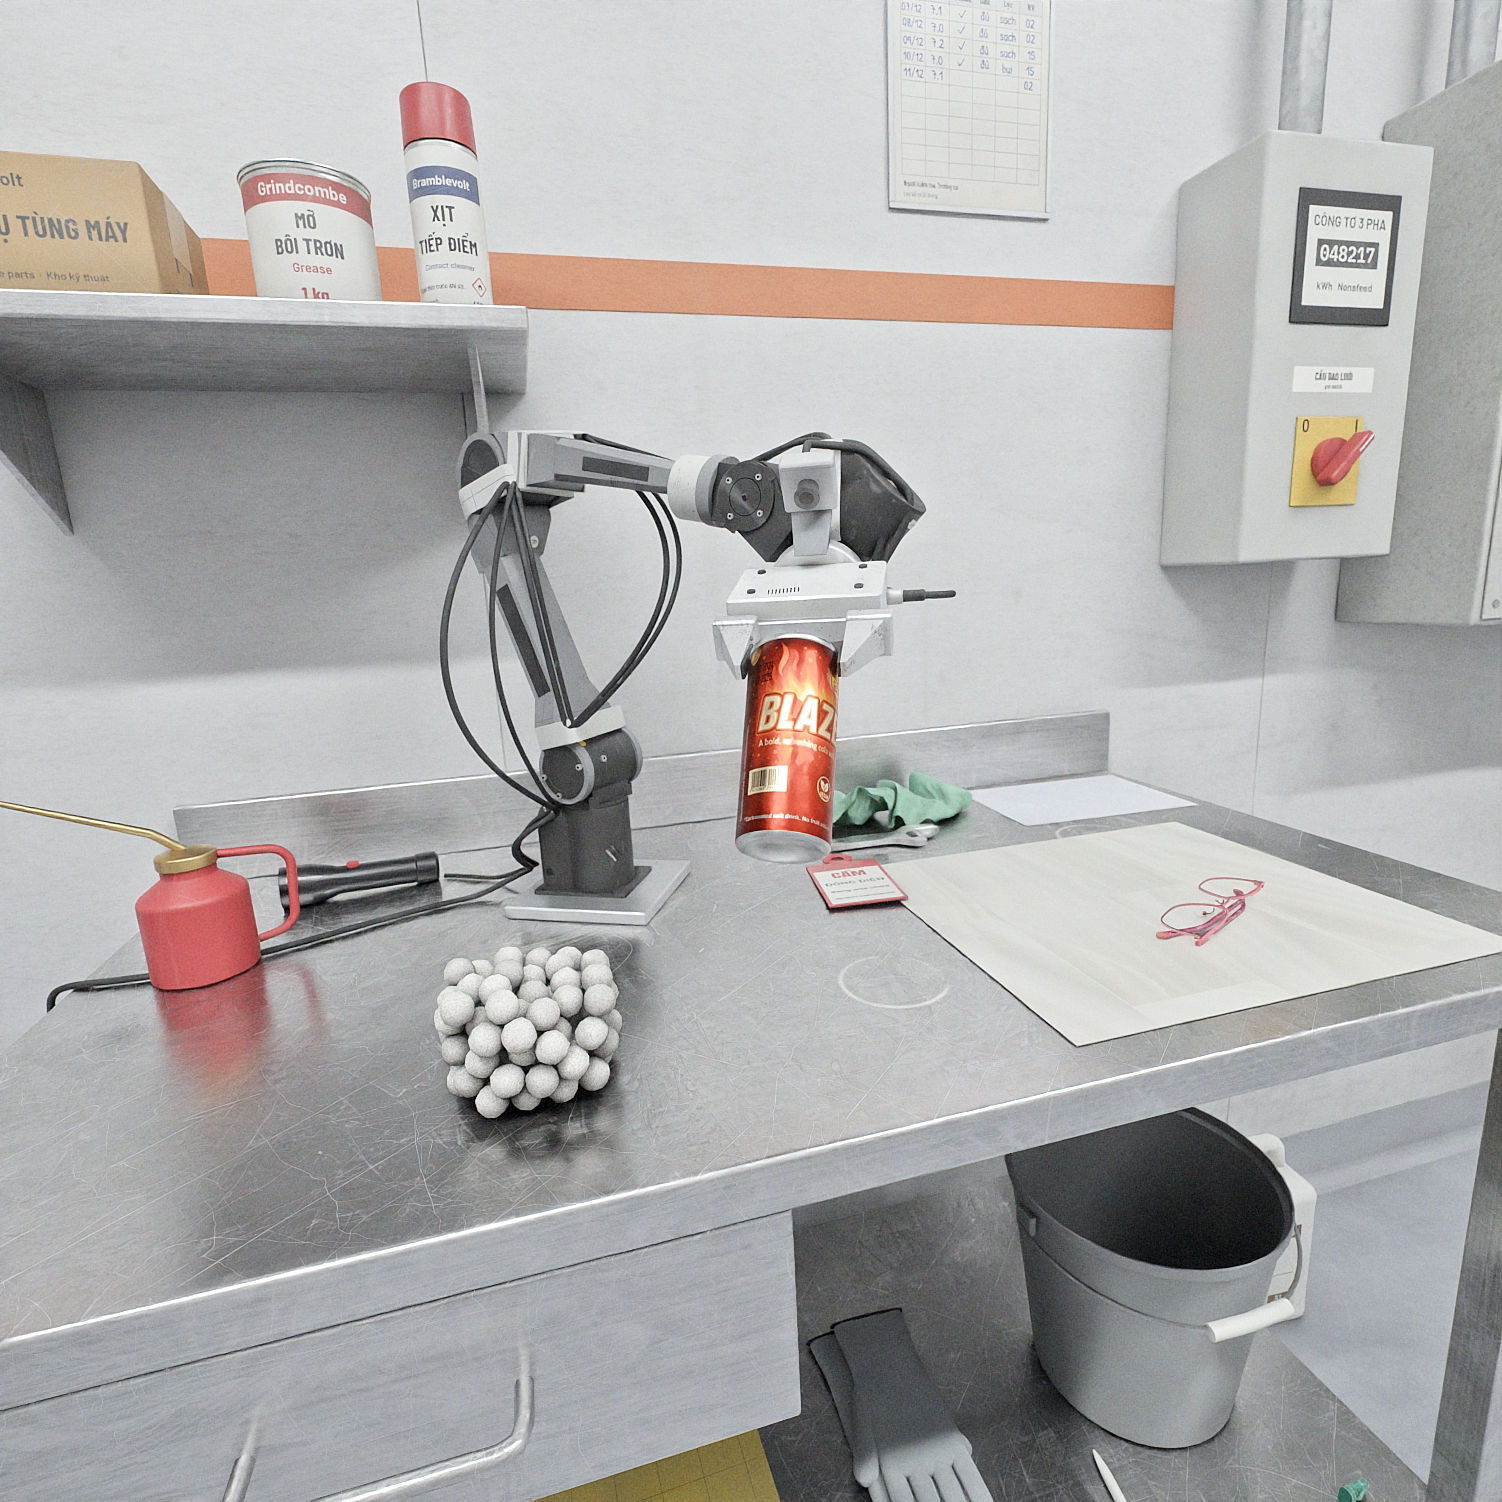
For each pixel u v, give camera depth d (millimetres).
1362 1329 1237
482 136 865
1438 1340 1214
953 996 588
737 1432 465
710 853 923
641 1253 427
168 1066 549
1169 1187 999
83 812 884
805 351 996
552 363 924
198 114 799
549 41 865
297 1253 386
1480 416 1070
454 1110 487
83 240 642
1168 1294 773
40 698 854
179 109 794
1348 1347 1210
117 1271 381
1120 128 1049
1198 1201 972
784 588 531
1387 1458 823
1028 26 990
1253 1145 912
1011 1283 1046
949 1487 796
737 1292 447
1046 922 698
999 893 765
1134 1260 768
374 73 830
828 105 950
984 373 1062
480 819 973
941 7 960
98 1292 370
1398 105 1150
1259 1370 919
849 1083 494
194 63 791
